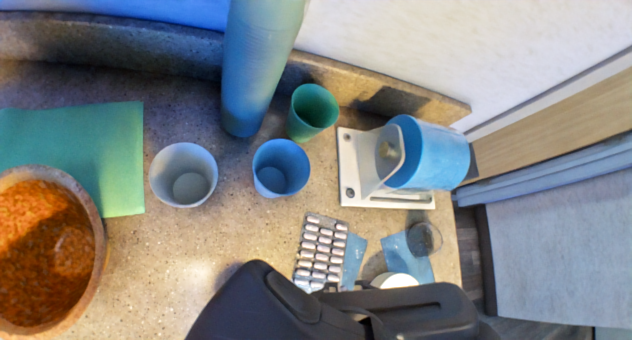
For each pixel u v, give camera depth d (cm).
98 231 17.4
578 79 34.9
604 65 30.3
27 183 16.7
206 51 30.9
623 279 87.3
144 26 26.2
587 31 25.9
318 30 31.1
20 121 23.9
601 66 30.8
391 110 46.9
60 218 21.6
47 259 21.0
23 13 20.1
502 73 37.8
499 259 161.8
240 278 10.5
